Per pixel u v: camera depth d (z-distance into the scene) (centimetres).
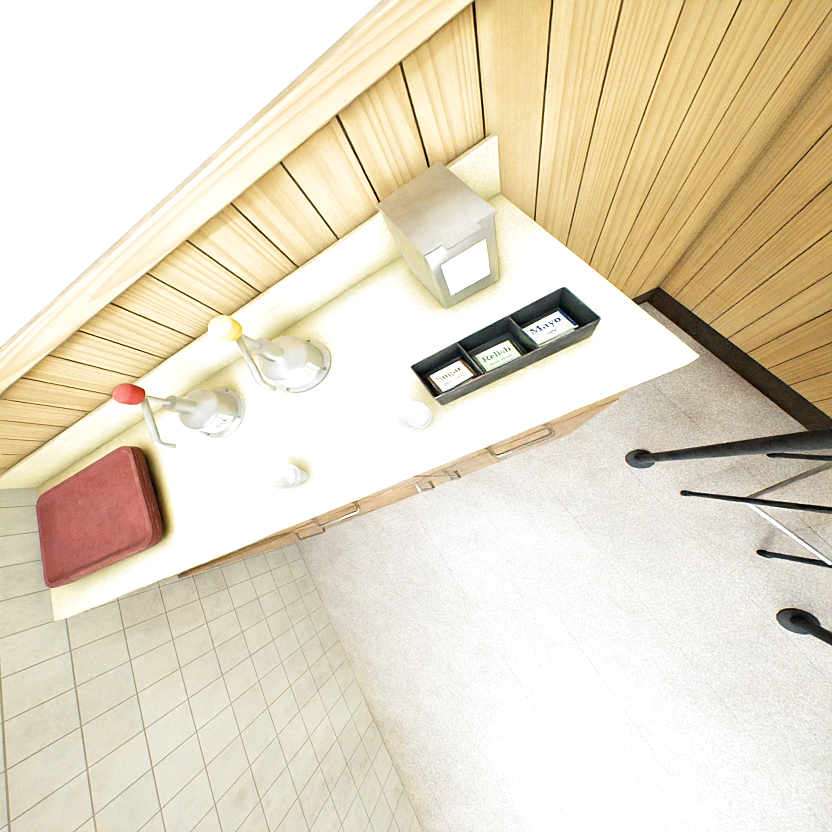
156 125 30.4
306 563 153.3
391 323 52.4
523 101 39.3
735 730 91.4
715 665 95.2
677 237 83.0
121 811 65.4
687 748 94.4
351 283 55.8
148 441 70.8
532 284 44.8
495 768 111.0
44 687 67.5
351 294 56.6
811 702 87.0
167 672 85.6
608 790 99.2
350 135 36.3
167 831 68.6
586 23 34.2
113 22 24.4
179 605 98.1
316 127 33.6
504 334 44.6
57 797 60.5
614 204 62.7
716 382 106.9
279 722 100.1
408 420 48.2
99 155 30.9
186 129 31.4
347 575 144.3
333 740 110.4
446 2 28.4
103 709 72.2
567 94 40.3
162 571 62.1
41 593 75.9
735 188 71.3
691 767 93.4
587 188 56.3
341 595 143.7
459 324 47.9
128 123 29.6
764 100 51.9
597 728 102.8
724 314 94.7
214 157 33.4
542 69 36.8
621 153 51.8
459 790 113.9
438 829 114.2
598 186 56.7
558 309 42.5
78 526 71.6
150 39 25.7
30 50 24.2
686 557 101.9
